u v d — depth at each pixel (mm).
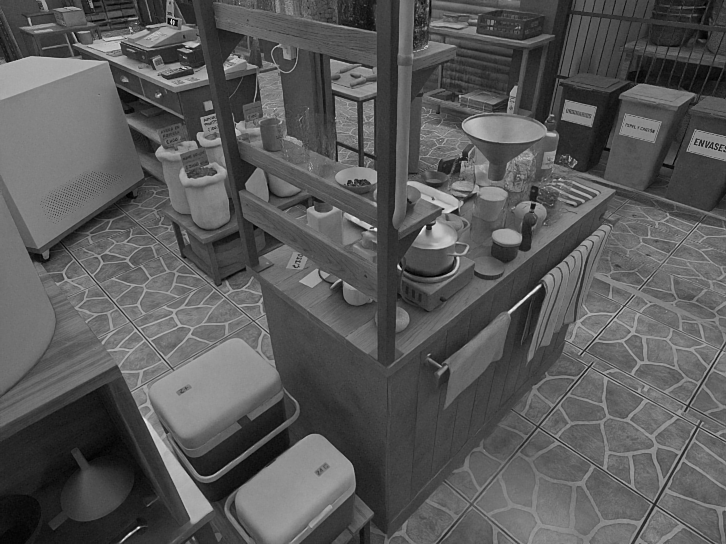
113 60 3225
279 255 1466
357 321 1226
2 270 529
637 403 2041
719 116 2966
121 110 3241
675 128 3347
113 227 3256
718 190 3172
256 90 3046
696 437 1907
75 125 2919
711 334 2356
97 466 846
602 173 3770
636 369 2189
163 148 2569
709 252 2902
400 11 663
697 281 2684
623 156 3501
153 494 858
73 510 824
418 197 968
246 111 2785
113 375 595
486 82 4573
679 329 2387
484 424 1855
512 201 1705
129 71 3079
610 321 2441
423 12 740
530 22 3657
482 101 4165
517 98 3892
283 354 1582
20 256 567
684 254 2891
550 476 1788
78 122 2936
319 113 2925
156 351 2332
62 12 4442
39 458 848
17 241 568
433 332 1190
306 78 2817
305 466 1238
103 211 3433
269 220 1209
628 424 1960
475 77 4639
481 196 1552
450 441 1658
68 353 608
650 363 2215
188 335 2416
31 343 580
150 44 3078
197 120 2915
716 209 3302
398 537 1625
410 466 1486
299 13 2622
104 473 847
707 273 2740
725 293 2598
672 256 2877
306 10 865
